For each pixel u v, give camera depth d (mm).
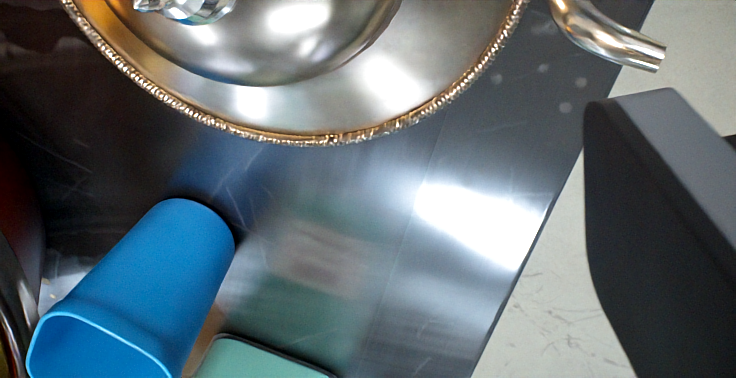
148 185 416
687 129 62
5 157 408
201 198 412
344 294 425
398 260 403
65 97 397
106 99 391
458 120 349
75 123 405
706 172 57
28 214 414
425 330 425
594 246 77
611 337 1564
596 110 68
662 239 58
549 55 322
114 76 382
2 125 418
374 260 407
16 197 403
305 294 433
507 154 352
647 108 65
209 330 469
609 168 67
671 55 1222
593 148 71
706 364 54
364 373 457
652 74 1246
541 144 345
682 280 55
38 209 434
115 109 393
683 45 1209
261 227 413
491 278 394
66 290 481
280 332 455
